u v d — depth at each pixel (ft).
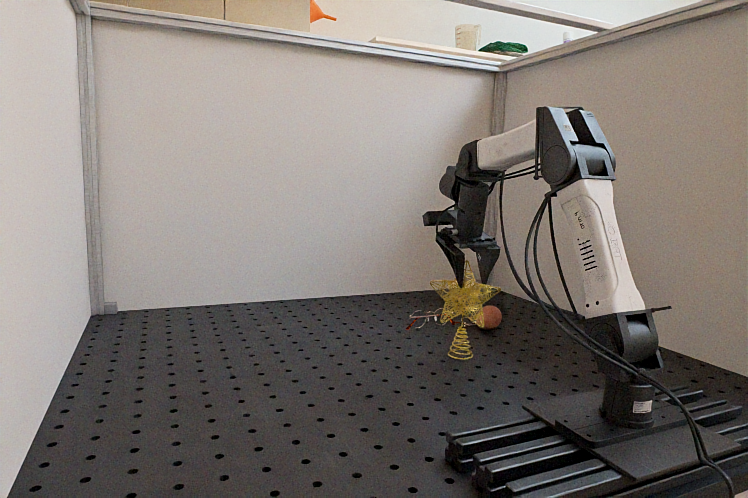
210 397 2.704
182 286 4.478
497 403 2.750
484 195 3.200
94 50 3.933
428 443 2.308
